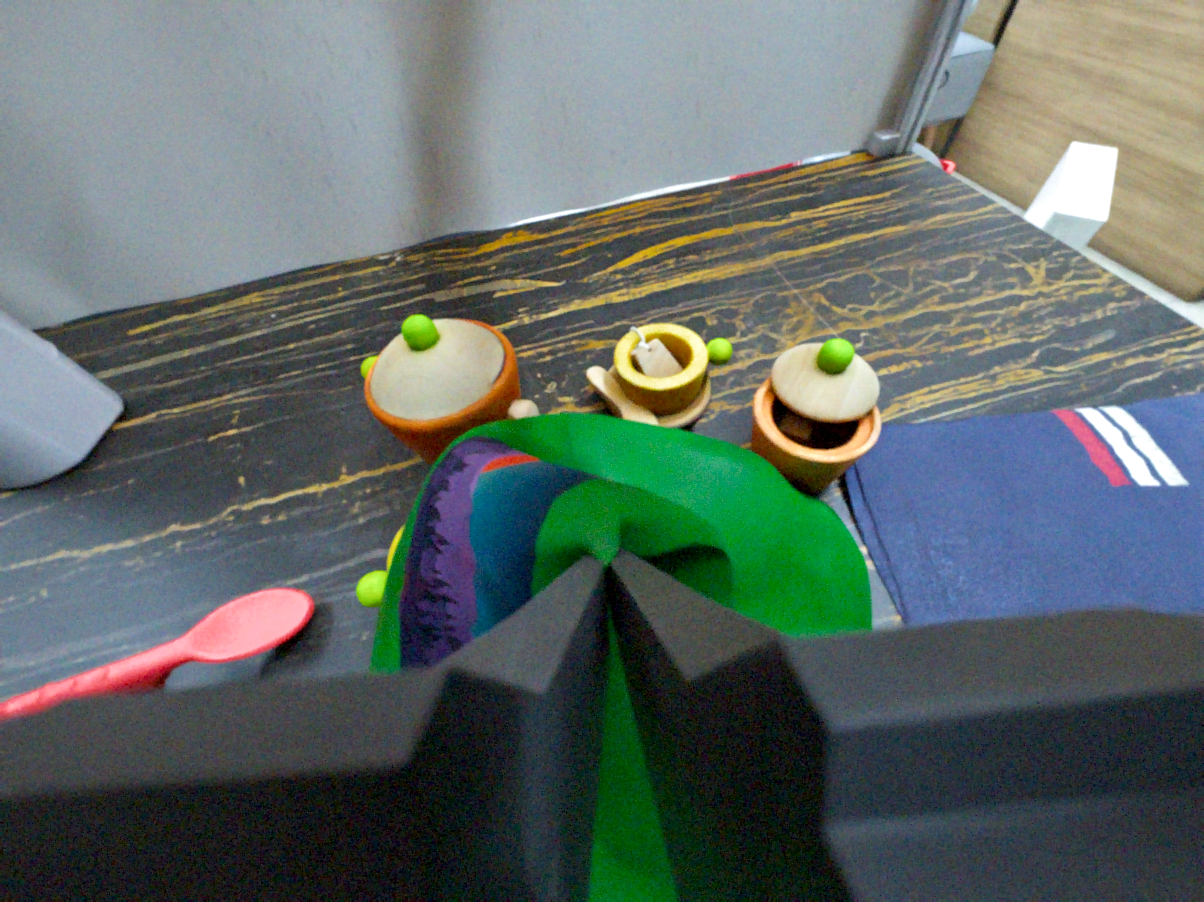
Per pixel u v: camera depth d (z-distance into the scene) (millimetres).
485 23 319
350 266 410
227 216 367
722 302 339
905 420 264
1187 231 1238
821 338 308
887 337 304
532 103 364
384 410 206
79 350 368
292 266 411
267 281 406
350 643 213
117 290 386
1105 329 293
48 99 289
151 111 308
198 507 266
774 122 423
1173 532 211
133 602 234
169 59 293
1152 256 1321
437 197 402
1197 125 1165
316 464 278
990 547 214
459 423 204
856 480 239
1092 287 318
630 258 382
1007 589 203
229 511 263
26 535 264
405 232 413
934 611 200
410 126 358
